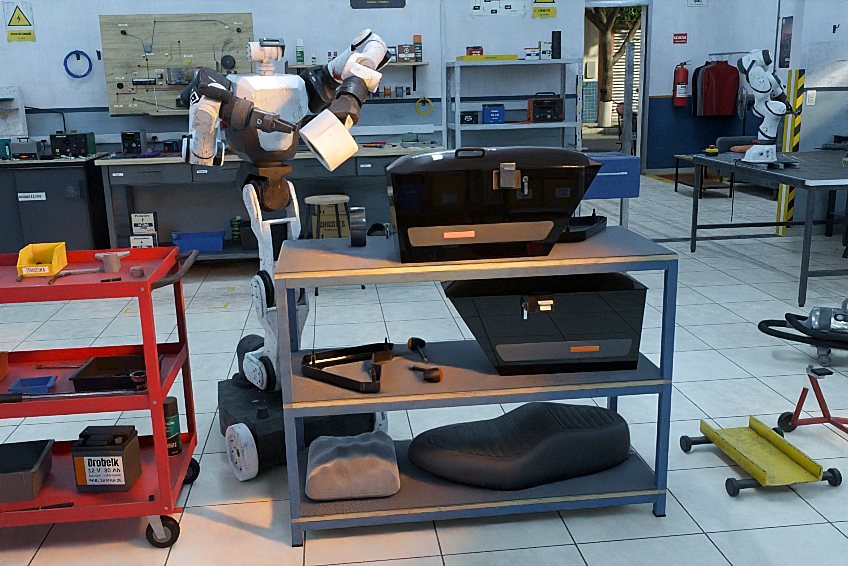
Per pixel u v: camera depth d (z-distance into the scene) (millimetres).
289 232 3026
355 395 2421
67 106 6072
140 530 2604
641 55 11191
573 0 6295
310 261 2419
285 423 2393
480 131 6452
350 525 2493
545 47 6134
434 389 2452
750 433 3069
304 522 2474
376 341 4432
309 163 5709
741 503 2676
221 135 6208
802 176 4863
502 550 2447
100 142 6124
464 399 2437
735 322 4607
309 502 2551
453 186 2324
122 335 4653
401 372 2602
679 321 4651
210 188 6325
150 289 2304
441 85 6324
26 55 5960
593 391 2478
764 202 8782
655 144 11412
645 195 9500
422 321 4776
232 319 4914
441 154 2338
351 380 2442
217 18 5810
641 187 10178
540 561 2384
